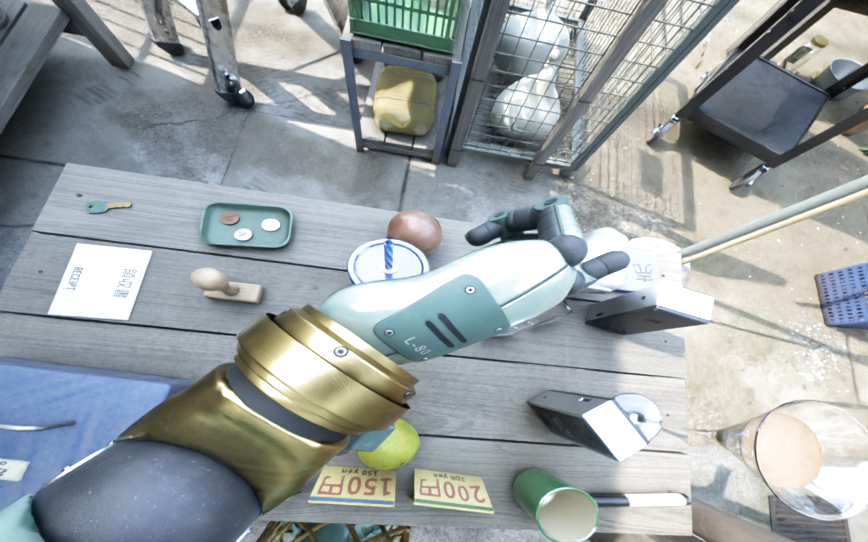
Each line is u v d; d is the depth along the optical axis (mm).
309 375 72
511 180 1322
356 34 834
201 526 75
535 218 126
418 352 102
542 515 333
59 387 265
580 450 384
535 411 378
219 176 1153
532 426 383
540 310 105
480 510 303
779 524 1140
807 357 1322
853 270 1300
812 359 1323
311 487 336
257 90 1255
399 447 295
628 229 1347
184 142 1164
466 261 93
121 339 344
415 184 1256
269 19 1341
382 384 82
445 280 91
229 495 82
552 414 335
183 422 79
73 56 1182
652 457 394
